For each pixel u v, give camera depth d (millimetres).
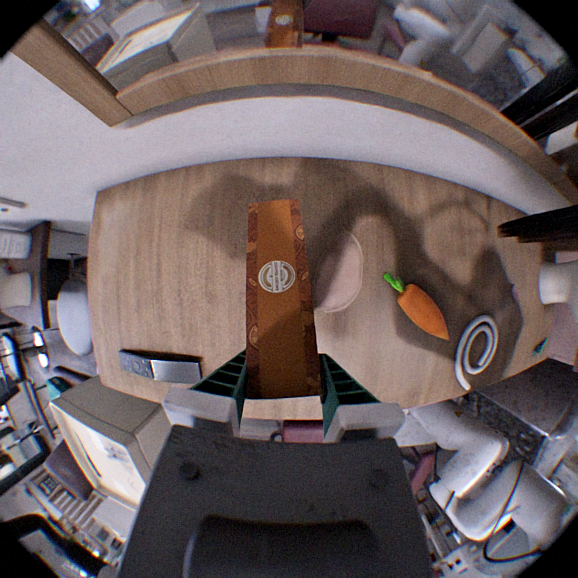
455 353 285
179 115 161
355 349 288
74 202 292
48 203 242
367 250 280
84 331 585
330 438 73
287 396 97
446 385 288
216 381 86
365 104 152
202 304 290
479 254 274
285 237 134
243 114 178
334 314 286
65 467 416
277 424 1152
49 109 57
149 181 281
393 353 287
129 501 322
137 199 284
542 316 274
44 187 182
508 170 167
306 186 278
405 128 176
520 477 82
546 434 246
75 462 489
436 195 272
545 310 272
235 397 78
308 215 280
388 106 147
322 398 96
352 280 282
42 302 330
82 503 926
